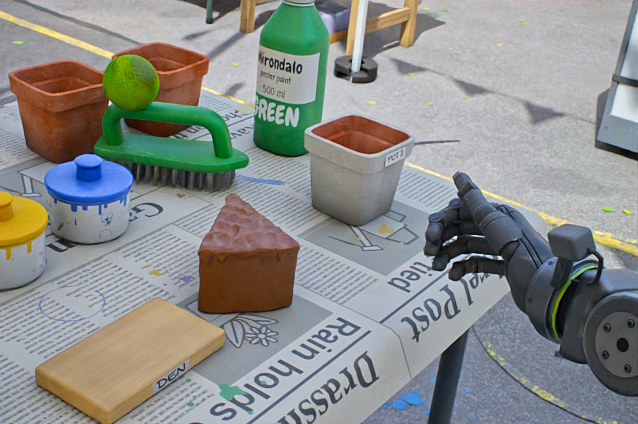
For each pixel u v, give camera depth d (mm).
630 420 1825
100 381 660
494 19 4394
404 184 1033
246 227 778
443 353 1071
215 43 3686
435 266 733
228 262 751
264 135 1069
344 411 716
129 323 726
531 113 3309
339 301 810
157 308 747
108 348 695
